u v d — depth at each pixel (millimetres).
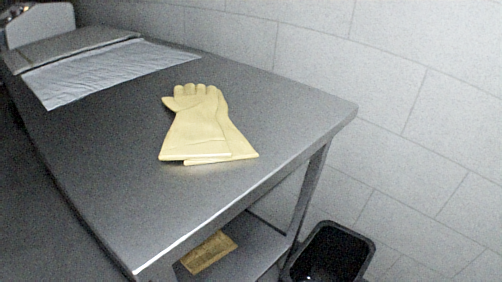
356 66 649
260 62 833
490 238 579
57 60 841
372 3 542
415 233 748
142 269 287
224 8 811
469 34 436
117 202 362
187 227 343
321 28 656
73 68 760
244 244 1033
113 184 389
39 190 1384
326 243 980
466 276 672
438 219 677
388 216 791
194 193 392
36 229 1164
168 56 853
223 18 834
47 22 1244
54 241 1133
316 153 748
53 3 1210
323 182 901
